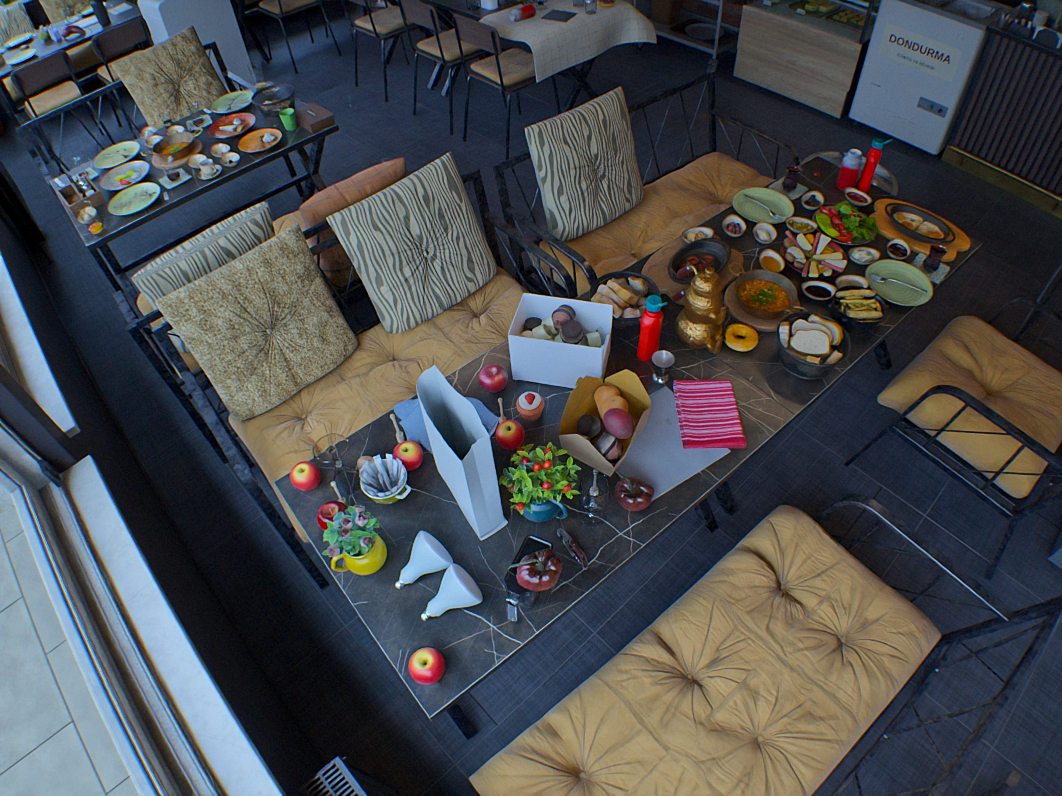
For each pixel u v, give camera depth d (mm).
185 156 2726
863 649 1575
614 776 1440
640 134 4090
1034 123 3295
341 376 2237
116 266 2766
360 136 4228
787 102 4343
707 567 2243
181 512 2457
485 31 3368
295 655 2095
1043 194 3471
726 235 2227
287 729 1702
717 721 1500
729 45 4482
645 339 1805
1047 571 2138
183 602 1643
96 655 1137
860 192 2333
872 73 3806
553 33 3413
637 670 1565
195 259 2016
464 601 1374
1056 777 1703
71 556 1358
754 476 2466
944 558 1557
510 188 3745
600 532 1537
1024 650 1968
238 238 2088
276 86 2986
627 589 2206
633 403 1723
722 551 2278
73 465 1560
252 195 3846
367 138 4205
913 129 3816
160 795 972
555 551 1511
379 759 1884
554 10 3618
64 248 3636
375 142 4164
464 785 1832
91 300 3306
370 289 2239
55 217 3868
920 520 2307
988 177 3681
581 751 1494
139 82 3217
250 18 5927
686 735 1459
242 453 2450
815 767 1400
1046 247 3296
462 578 1380
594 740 1475
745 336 1891
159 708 1149
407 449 1642
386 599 1450
